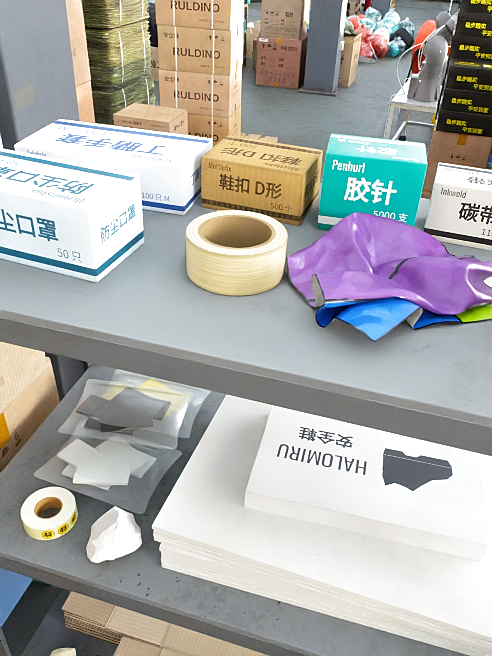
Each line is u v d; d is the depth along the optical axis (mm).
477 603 760
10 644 1340
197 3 4256
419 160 703
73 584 862
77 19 2733
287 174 742
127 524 867
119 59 5176
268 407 1040
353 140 755
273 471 878
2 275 647
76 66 2796
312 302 625
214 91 4576
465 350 570
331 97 7029
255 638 798
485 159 3582
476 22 3403
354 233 685
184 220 776
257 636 795
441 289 627
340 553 811
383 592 767
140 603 836
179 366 566
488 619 744
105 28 4908
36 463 1014
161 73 4583
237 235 693
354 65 7462
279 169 744
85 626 1202
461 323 607
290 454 907
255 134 5336
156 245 717
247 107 6546
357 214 705
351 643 788
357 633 799
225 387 563
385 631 803
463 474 888
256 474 872
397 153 722
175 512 855
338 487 859
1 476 989
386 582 779
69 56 1916
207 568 844
